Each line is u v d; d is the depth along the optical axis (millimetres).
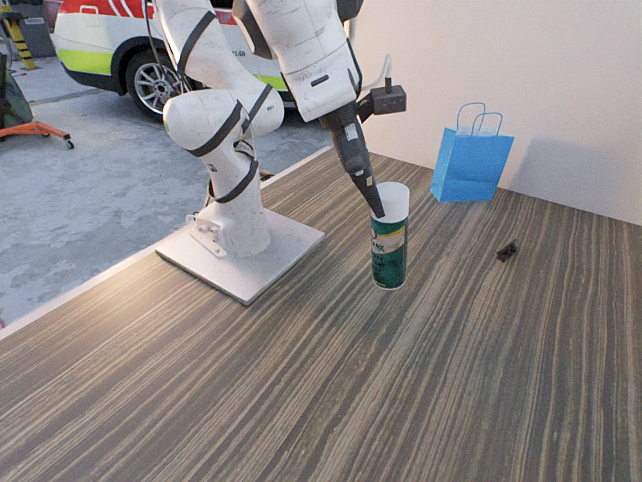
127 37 3204
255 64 3296
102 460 543
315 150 3271
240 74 729
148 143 3269
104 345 704
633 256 986
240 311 783
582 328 777
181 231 1017
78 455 548
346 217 1097
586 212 1164
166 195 2544
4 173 2720
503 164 1132
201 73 740
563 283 889
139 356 686
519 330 766
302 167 1367
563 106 1071
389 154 1462
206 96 693
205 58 711
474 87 1175
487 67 1128
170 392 630
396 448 568
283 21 379
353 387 648
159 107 3632
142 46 3579
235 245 886
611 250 1005
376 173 1346
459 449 570
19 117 3254
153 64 3349
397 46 1245
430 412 616
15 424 582
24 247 2037
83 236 2134
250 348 707
